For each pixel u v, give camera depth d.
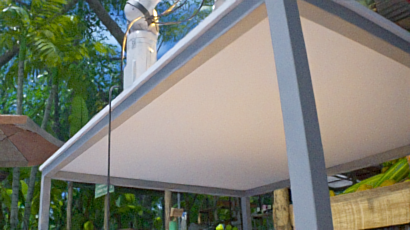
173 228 3.964
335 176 8.195
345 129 1.392
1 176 6.338
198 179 2.135
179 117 1.275
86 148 1.457
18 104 7.853
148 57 1.172
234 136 1.459
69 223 6.733
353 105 1.183
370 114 1.253
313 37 0.830
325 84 1.047
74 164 1.818
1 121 4.114
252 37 0.835
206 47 0.804
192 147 1.584
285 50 0.603
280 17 0.622
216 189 2.344
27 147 5.511
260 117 1.279
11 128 5.181
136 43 1.185
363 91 1.086
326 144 1.562
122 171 1.950
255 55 0.907
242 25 0.729
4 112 27.660
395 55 0.820
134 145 1.552
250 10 0.692
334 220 2.313
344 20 0.707
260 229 6.055
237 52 0.894
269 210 5.590
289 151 0.569
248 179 2.151
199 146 1.572
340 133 1.434
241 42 0.854
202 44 0.816
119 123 1.215
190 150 1.622
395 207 1.998
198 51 0.826
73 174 1.950
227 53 0.899
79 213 8.138
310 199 0.523
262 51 0.889
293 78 0.581
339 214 2.290
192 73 0.991
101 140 1.490
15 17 7.865
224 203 9.198
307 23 0.782
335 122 1.324
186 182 2.203
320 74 0.993
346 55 0.899
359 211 2.180
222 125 1.347
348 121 1.315
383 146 1.596
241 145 1.564
